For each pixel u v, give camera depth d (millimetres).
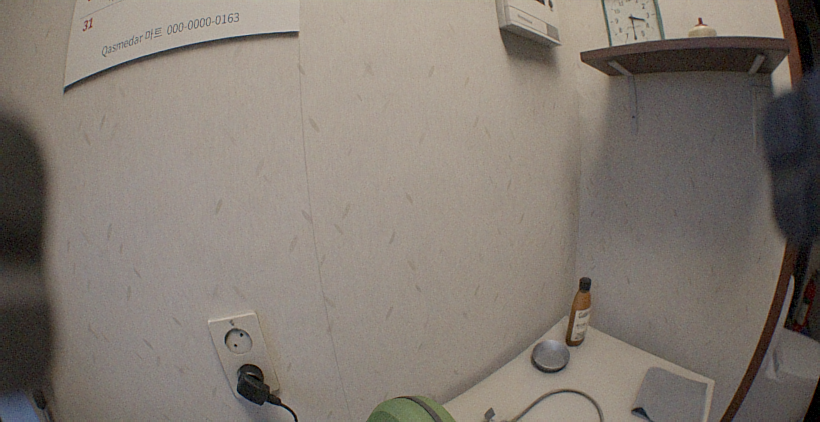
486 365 527
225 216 279
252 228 296
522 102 486
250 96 278
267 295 311
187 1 214
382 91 355
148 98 214
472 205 448
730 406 172
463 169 431
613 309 553
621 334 524
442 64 393
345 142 340
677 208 387
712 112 277
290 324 328
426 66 381
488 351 522
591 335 534
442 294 440
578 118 602
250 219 294
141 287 226
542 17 454
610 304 562
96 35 150
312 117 317
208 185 266
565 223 609
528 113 497
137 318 221
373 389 400
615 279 550
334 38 315
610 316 560
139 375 217
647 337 450
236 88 268
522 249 529
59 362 126
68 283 156
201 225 265
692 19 263
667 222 412
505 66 456
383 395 410
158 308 239
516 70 471
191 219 258
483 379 531
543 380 453
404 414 259
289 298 325
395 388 420
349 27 322
